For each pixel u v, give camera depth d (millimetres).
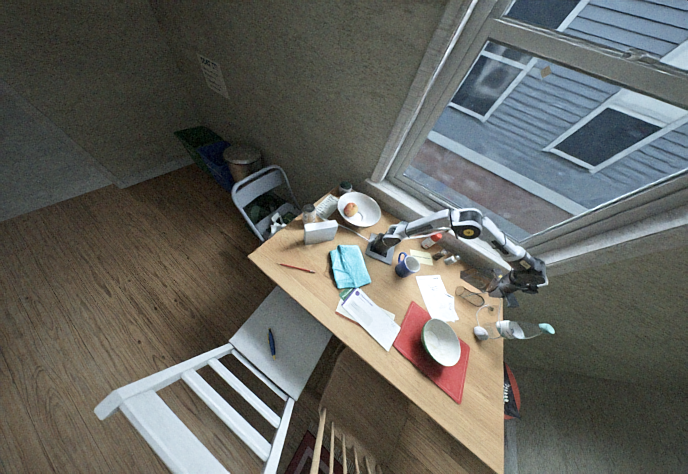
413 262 732
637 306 589
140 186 1582
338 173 1070
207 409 869
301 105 905
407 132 729
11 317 901
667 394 688
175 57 1305
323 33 635
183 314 1085
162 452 283
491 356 629
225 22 848
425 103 645
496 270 616
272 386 681
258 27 765
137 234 1317
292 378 695
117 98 1217
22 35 844
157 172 1678
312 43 679
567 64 428
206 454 326
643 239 479
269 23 726
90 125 1188
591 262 582
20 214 1216
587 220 586
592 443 767
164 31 1181
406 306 678
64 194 1378
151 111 1402
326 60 690
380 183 938
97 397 811
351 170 992
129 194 1508
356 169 966
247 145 1359
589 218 579
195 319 1084
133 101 1288
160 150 1605
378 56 585
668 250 468
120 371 879
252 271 1343
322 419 586
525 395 1076
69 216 1284
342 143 909
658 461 625
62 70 986
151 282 1149
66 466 685
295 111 955
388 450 627
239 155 1255
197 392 433
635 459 663
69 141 1147
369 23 543
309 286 646
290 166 1326
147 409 321
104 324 972
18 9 803
